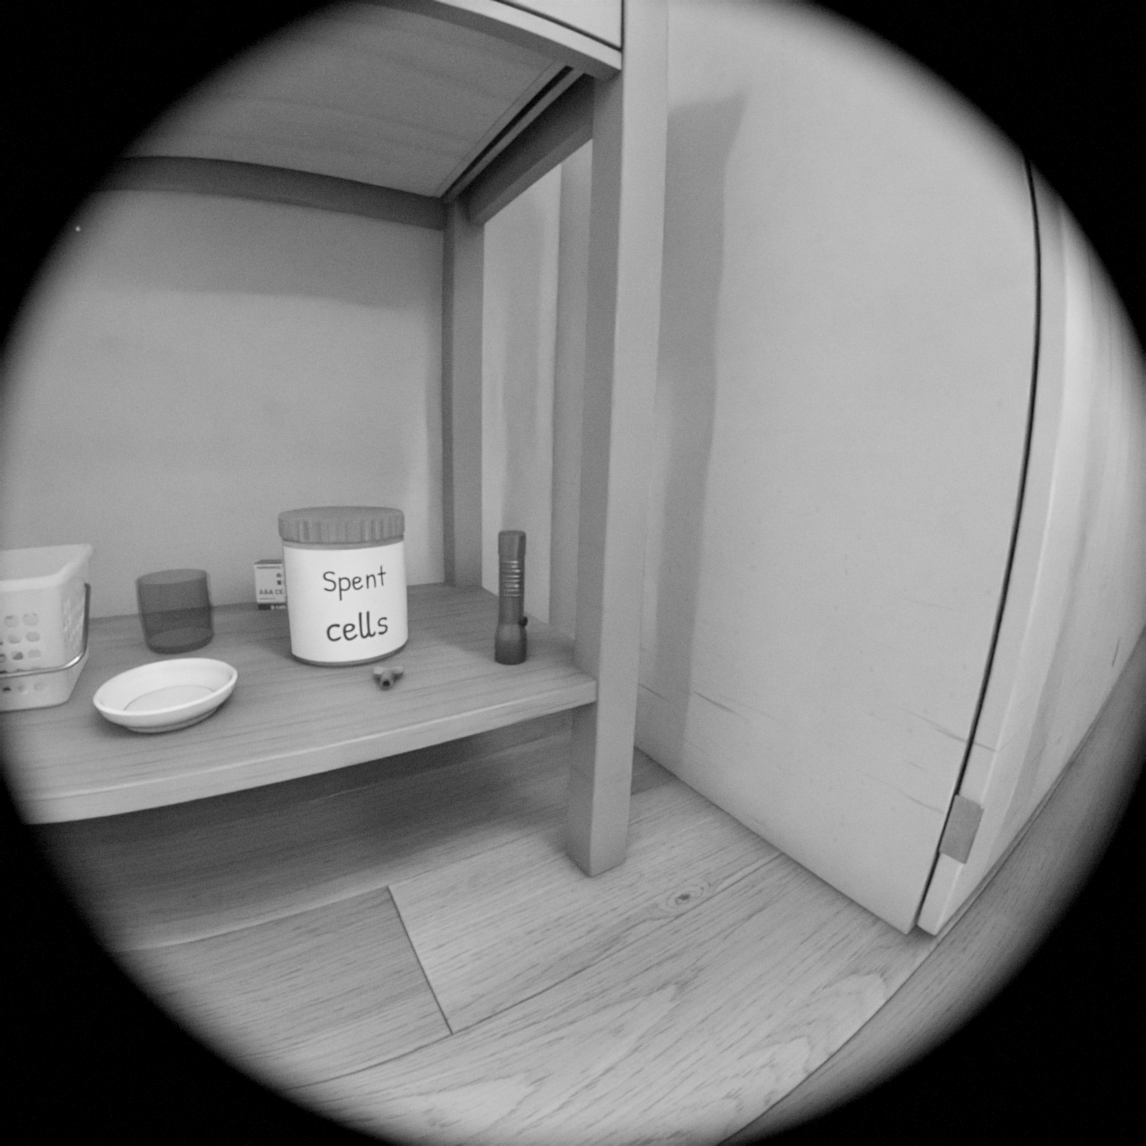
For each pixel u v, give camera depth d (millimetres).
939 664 354
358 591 409
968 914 388
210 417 541
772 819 489
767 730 489
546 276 721
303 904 398
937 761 357
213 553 568
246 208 515
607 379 370
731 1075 277
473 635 504
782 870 457
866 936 379
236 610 548
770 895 428
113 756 271
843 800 424
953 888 348
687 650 572
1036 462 295
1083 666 487
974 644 333
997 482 314
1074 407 295
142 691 336
